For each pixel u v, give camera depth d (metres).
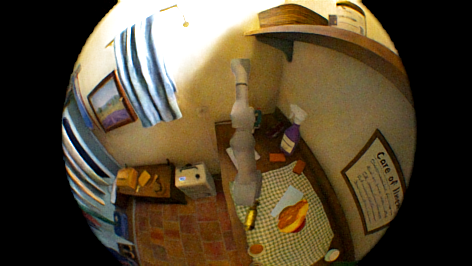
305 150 0.605
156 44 0.273
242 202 0.331
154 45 0.271
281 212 0.385
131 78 0.313
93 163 0.444
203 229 0.938
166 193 0.842
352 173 0.289
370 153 0.205
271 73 0.720
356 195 0.241
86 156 0.352
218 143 0.729
